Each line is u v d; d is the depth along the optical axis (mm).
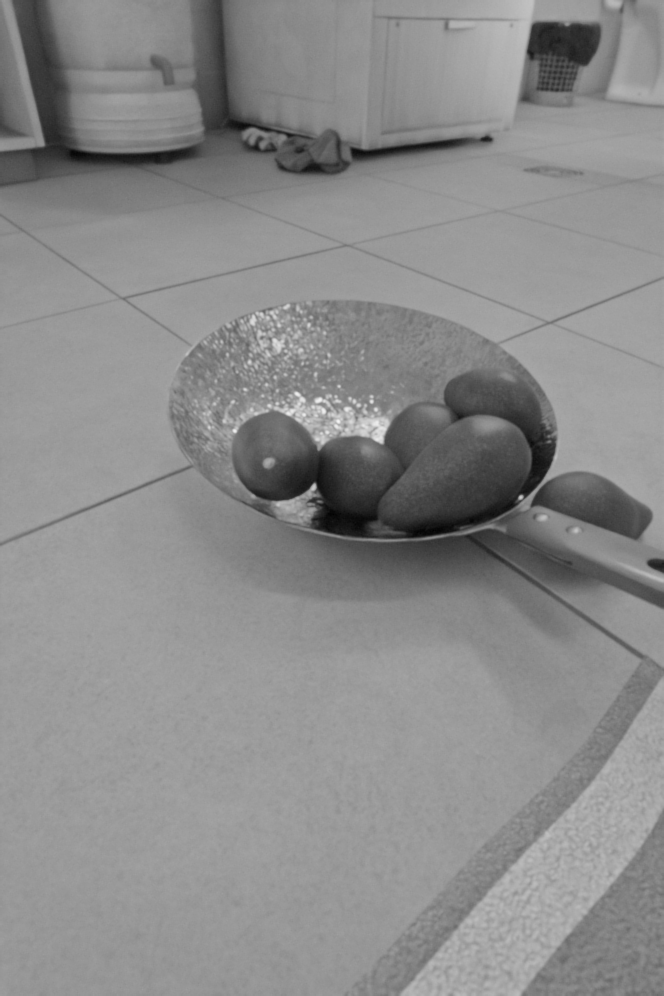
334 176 1454
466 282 908
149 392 638
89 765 327
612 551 348
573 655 389
